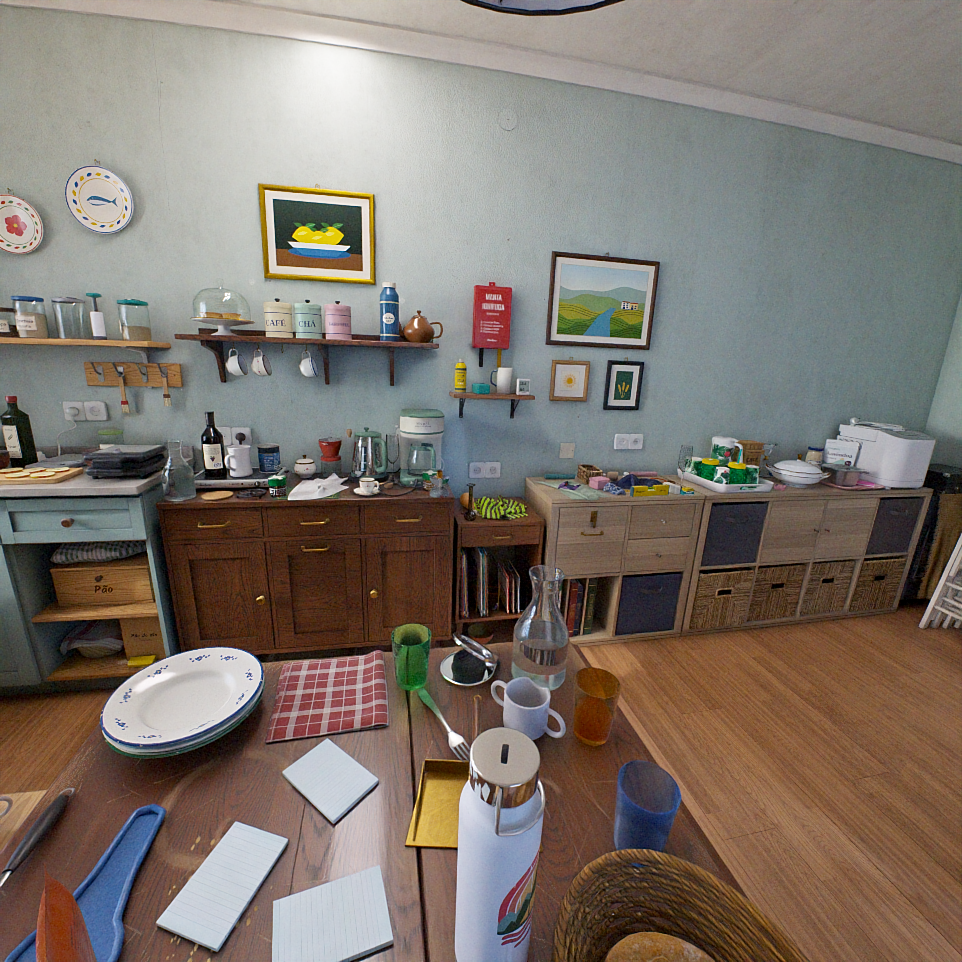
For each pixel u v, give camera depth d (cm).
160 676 74.0
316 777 61.4
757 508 217.9
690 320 228.9
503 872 35.2
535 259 206.3
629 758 67.1
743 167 213.7
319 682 80.3
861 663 210.1
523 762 35.8
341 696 77.2
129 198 168.6
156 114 165.0
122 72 159.6
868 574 245.1
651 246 215.1
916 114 204.4
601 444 237.3
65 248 170.3
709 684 193.7
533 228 202.6
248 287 186.6
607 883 45.5
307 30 165.5
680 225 215.2
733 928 42.2
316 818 56.4
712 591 224.6
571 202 202.8
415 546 183.6
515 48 177.0
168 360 187.7
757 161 214.2
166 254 177.7
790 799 140.5
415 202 190.5
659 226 213.3
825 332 246.4
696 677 198.1
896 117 208.3
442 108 183.2
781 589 235.8
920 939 103.1
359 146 181.1
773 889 114.7
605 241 210.3
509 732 38.8
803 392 253.8
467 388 215.8
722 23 158.5
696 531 213.4
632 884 46.0
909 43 160.2
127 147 165.9
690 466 236.1
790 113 207.9
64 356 179.7
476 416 220.2
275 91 170.6
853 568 243.9
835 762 154.6
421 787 59.8
